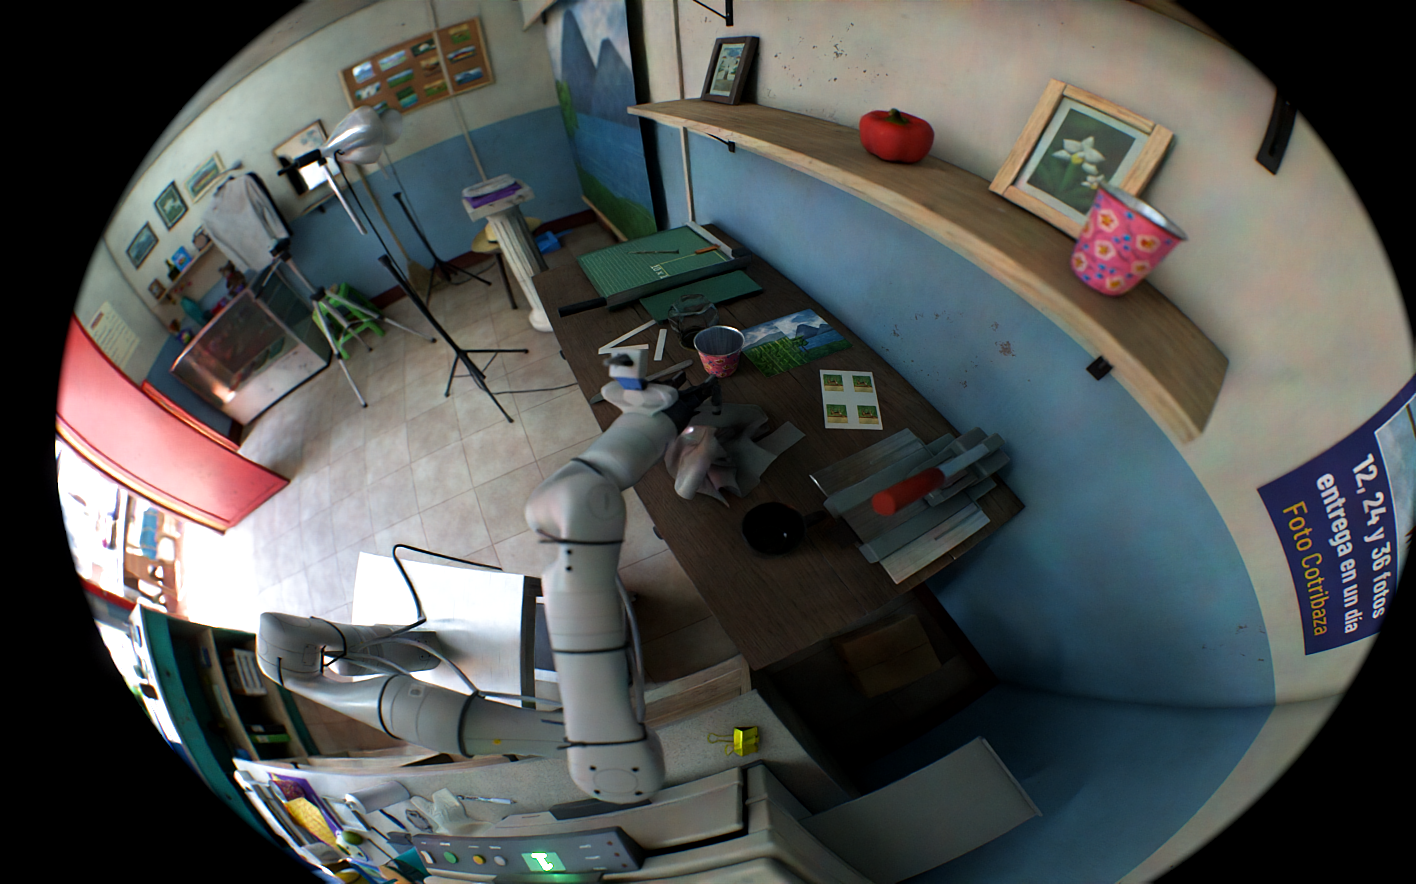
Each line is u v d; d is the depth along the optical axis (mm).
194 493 841
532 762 386
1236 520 231
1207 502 273
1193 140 101
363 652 313
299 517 1292
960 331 557
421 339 1906
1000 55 188
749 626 513
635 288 809
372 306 1953
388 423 1594
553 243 2261
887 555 519
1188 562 308
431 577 542
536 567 1267
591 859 162
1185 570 313
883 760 784
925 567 553
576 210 2349
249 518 1243
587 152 1533
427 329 1950
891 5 202
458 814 276
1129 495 393
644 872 151
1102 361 360
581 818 288
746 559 567
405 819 231
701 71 589
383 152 1192
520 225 1335
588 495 332
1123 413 364
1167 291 241
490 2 576
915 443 612
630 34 628
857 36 289
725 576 553
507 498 1405
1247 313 162
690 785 361
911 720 969
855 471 587
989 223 273
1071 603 559
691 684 991
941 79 276
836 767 696
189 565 937
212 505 989
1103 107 150
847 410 703
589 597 311
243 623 883
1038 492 562
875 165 337
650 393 441
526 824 265
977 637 948
